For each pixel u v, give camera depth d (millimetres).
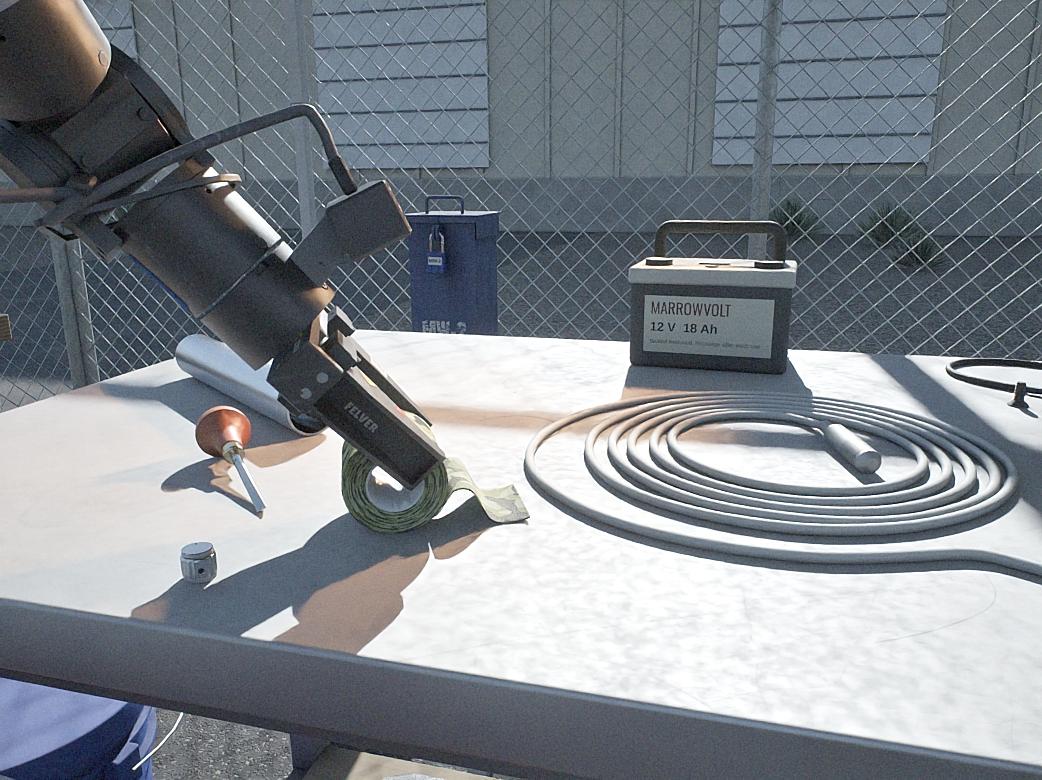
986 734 273
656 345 789
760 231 807
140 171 349
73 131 340
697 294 765
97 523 446
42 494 488
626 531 431
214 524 443
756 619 344
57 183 346
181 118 375
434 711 316
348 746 1387
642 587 372
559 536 425
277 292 385
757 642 327
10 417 647
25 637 367
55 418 643
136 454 557
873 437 581
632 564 394
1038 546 409
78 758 858
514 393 706
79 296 2849
